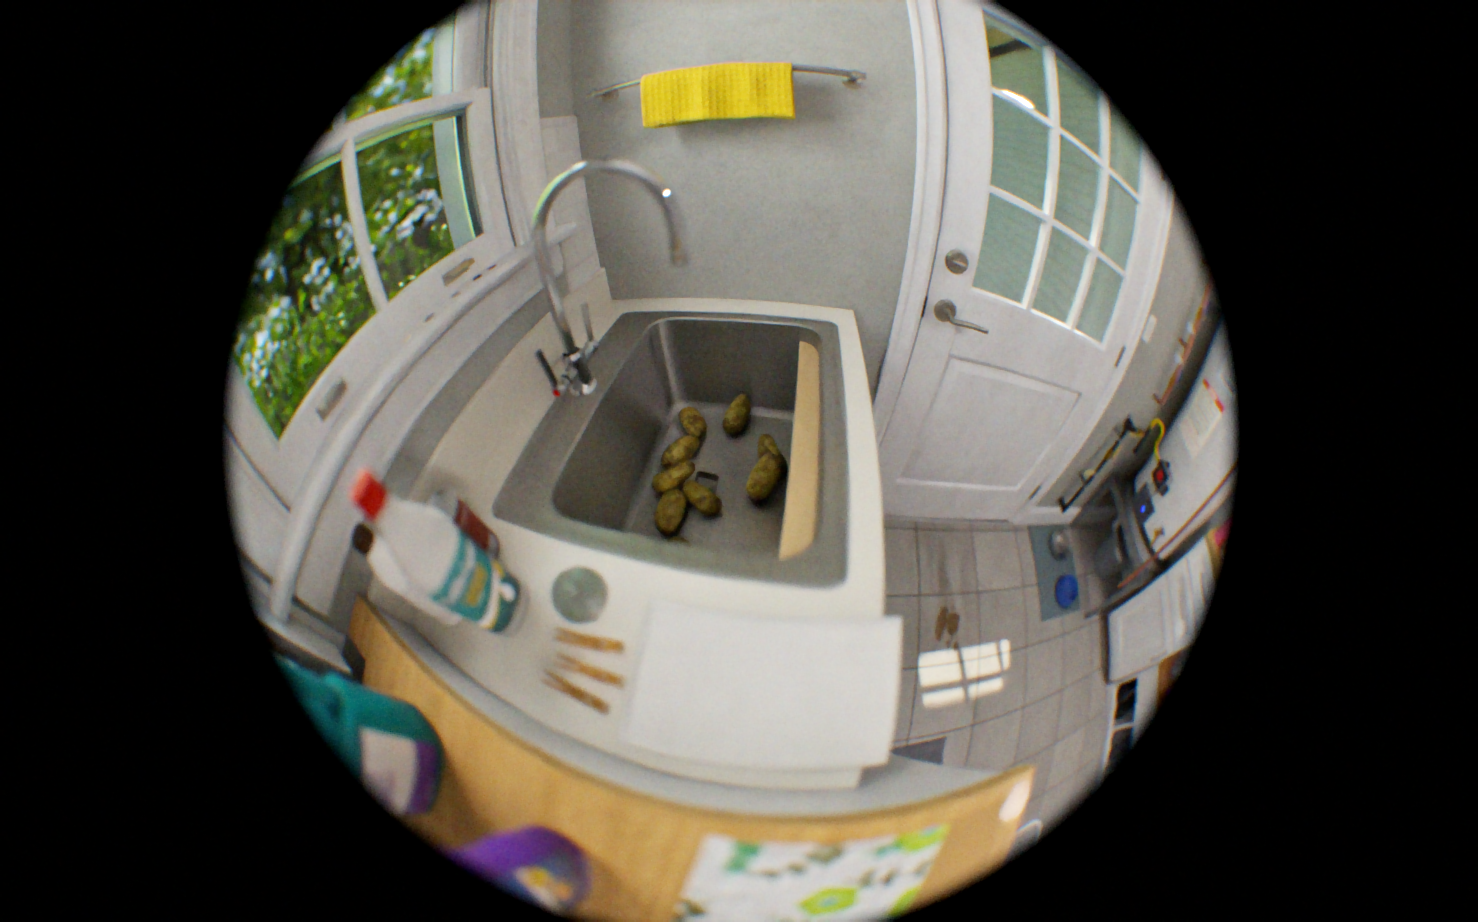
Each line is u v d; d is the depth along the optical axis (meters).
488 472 0.489
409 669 0.158
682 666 0.304
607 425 0.623
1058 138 0.213
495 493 0.461
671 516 0.684
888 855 0.063
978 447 1.015
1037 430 0.884
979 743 0.612
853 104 0.402
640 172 0.312
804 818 0.122
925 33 0.168
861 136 0.460
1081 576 0.960
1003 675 0.799
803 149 0.516
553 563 0.388
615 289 0.854
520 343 0.569
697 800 0.154
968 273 0.620
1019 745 0.505
